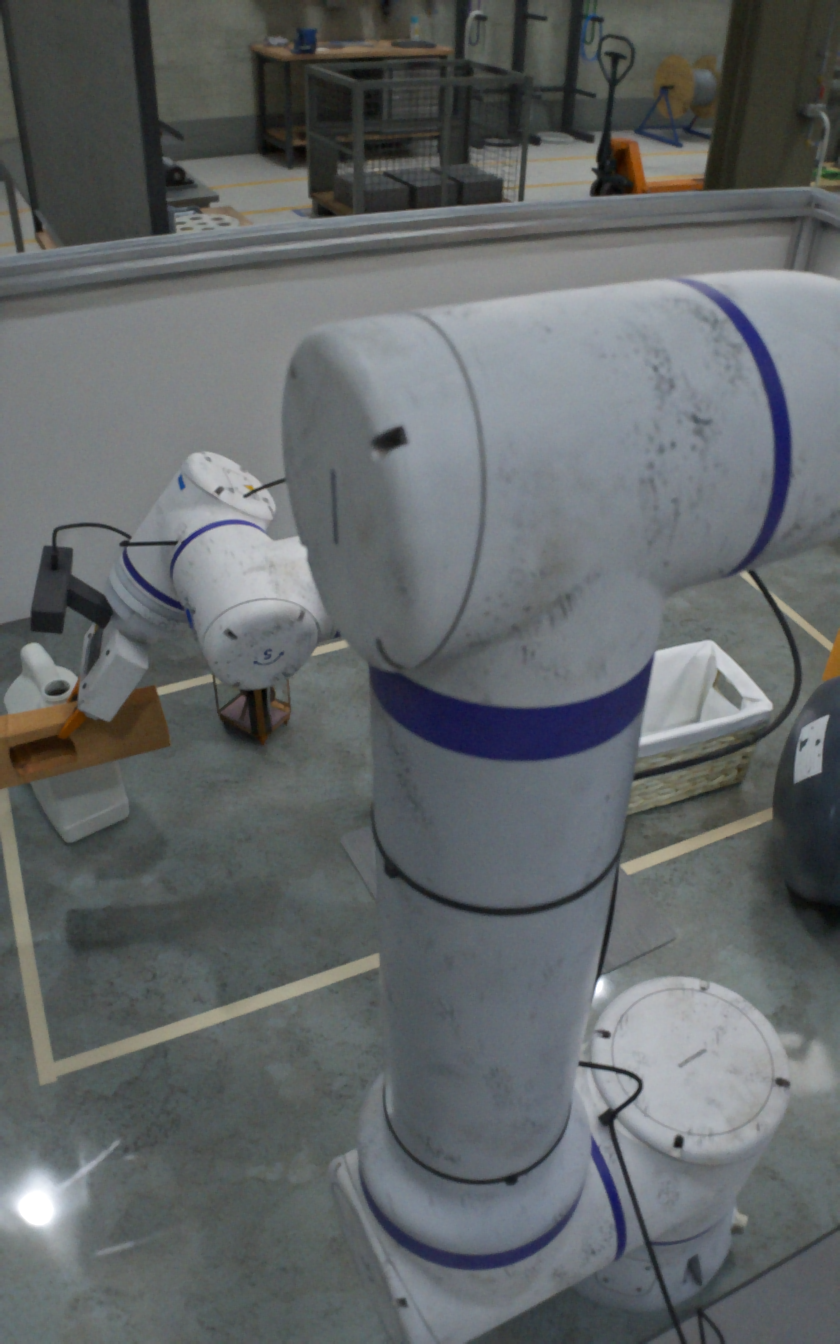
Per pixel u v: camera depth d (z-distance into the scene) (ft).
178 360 4.840
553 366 1.017
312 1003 3.578
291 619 2.778
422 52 25.381
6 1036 3.401
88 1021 3.470
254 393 5.120
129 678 3.201
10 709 3.935
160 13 24.038
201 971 3.661
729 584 5.795
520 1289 2.124
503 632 1.099
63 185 9.229
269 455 5.370
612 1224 2.253
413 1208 1.959
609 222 5.258
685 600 5.649
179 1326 2.701
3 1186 2.986
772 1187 3.083
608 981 3.694
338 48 25.067
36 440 4.759
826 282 1.229
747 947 3.827
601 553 1.064
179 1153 3.115
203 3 24.361
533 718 1.188
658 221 5.382
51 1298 2.733
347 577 1.137
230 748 4.589
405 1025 1.670
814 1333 5.215
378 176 21.440
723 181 21.074
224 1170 3.079
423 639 1.033
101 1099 3.243
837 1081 3.381
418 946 1.509
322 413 1.070
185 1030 3.465
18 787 4.338
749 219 5.788
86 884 3.946
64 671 4.072
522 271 5.364
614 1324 2.751
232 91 26.021
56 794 3.894
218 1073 3.344
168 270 4.434
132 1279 2.796
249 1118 3.223
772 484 1.136
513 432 0.981
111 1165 3.068
